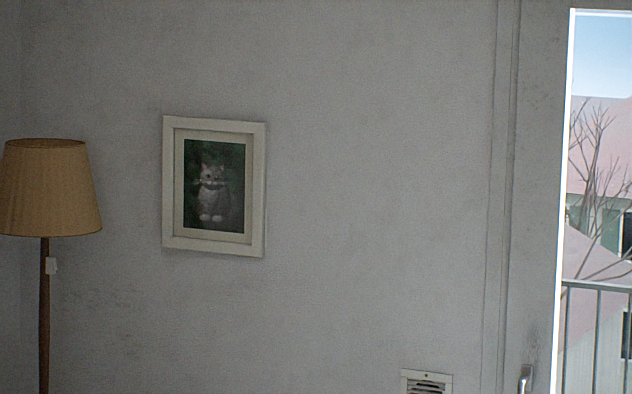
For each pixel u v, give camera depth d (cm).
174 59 480.5
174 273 488.9
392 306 462.1
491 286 448.3
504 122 441.4
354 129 460.3
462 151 448.3
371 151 459.1
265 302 477.9
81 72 493.6
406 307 460.4
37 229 463.5
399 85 453.4
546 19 431.8
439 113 449.7
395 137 455.7
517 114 438.0
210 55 475.6
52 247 505.1
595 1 426.0
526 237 441.0
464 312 453.6
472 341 453.7
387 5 452.0
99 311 501.0
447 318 455.9
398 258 459.6
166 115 481.4
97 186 496.0
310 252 470.3
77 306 504.0
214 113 477.3
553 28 431.3
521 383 440.1
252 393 483.2
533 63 434.6
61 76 496.5
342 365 470.4
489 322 449.8
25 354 513.8
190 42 477.7
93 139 494.7
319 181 466.5
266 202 473.9
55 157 465.5
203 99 478.2
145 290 493.6
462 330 454.5
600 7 425.7
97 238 498.2
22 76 502.1
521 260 442.3
